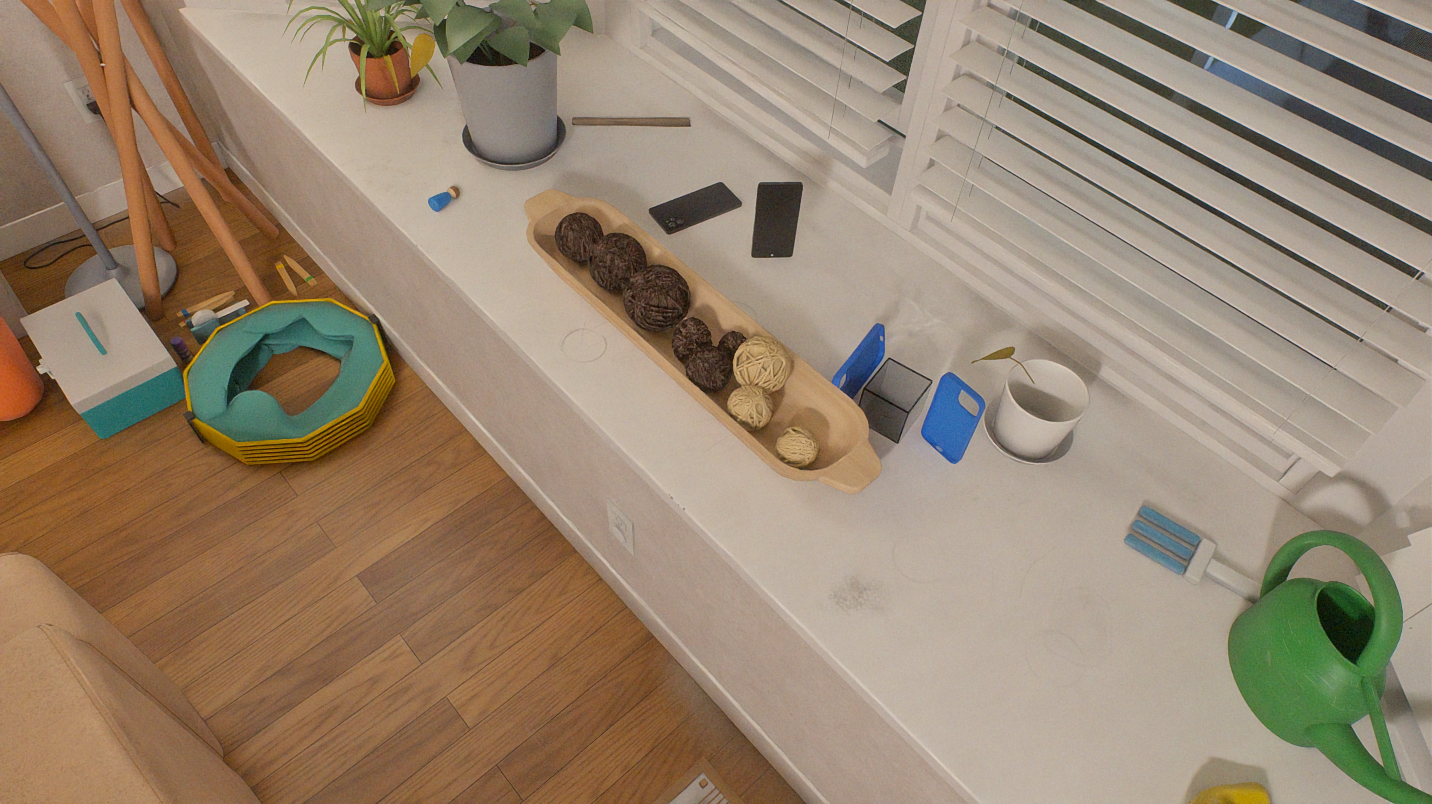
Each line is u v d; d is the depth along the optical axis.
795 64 1.558
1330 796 1.084
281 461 2.005
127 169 1.990
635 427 1.372
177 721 1.394
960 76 1.404
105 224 2.448
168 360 2.012
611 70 1.946
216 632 1.767
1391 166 1.001
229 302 2.293
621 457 1.368
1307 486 1.303
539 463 1.806
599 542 1.778
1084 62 1.203
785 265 1.601
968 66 1.285
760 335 1.415
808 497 1.309
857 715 1.254
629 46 1.991
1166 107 1.146
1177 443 1.398
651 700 1.723
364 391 2.050
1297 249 1.075
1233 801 1.050
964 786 1.073
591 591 1.854
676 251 1.611
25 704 0.994
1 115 2.158
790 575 1.231
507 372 1.648
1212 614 1.223
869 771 1.331
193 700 1.686
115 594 1.806
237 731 1.655
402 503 1.961
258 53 1.928
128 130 1.942
